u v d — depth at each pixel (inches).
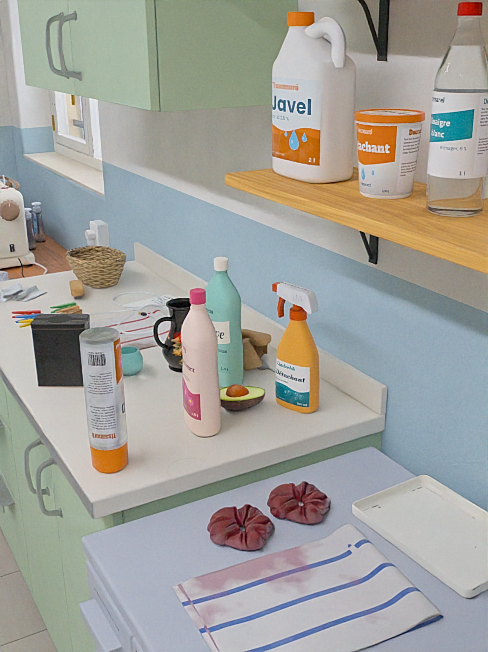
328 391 64.14
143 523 50.76
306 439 57.03
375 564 45.54
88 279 89.34
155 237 94.98
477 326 50.02
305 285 67.18
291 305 69.84
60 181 126.15
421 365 55.61
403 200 46.67
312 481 55.18
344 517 51.09
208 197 80.38
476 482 52.79
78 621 67.50
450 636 40.98
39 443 66.16
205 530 49.98
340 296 62.88
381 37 52.49
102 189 111.96
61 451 55.60
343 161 51.59
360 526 50.15
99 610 48.08
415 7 49.57
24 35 83.06
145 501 51.72
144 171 94.20
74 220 123.28
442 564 46.36
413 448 58.17
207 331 54.77
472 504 50.93
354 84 50.41
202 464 53.73
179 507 52.41
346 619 41.98
